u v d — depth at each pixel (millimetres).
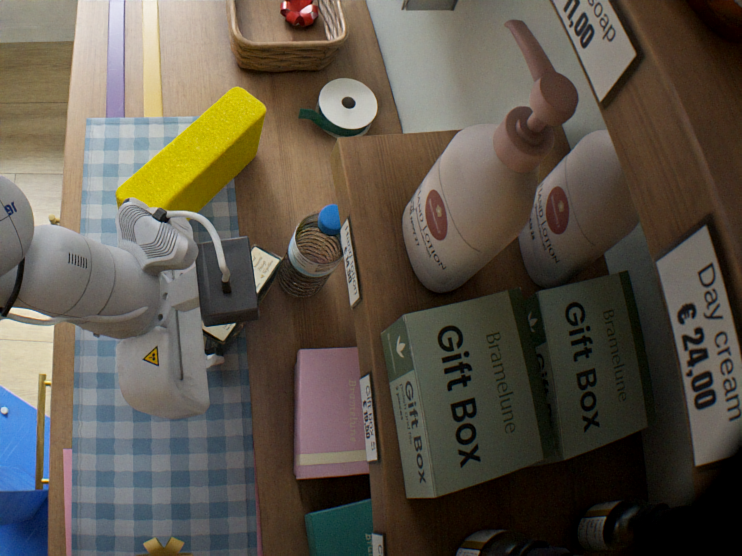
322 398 536
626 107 132
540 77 247
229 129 691
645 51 124
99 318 443
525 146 259
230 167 724
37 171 1778
